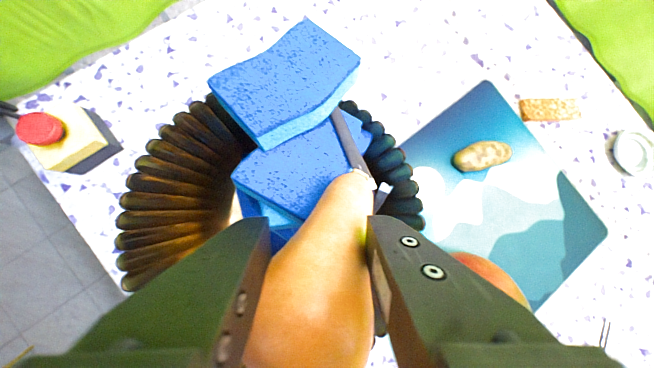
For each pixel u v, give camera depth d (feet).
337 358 0.300
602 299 1.382
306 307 0.310
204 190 1.027
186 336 0.191
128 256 0.619
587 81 1.552
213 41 1.302
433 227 1.308
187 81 1.260
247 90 0.552
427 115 1.394
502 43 1.513
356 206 0.443
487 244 1.332
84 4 1.016
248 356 0.317
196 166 0.904
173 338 0.190
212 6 1.325
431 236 1.301
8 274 3.587
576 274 1.382
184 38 1.286
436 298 0.228
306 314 0.306
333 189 0.475
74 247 3.727
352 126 0.657
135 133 1.200
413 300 0.225
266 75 0.568
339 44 0.599
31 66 1.081
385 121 1.360
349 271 0.363
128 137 1.194
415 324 0.201
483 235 1.336
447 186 1.346
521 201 1.387
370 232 0.366
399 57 1.418
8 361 3.461
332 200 0.454
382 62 1.402
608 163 1.496
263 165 0.580
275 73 0.569
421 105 1.397
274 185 0.566
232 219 1.150
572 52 1.566
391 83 1.392
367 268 0.402
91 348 0.183
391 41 1.425
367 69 1.386
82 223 1.126
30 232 3.684
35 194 3.752
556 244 1.380
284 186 0.569
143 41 1.259
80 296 3.658
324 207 0.449
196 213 0.998
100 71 1.216
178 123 0.669
